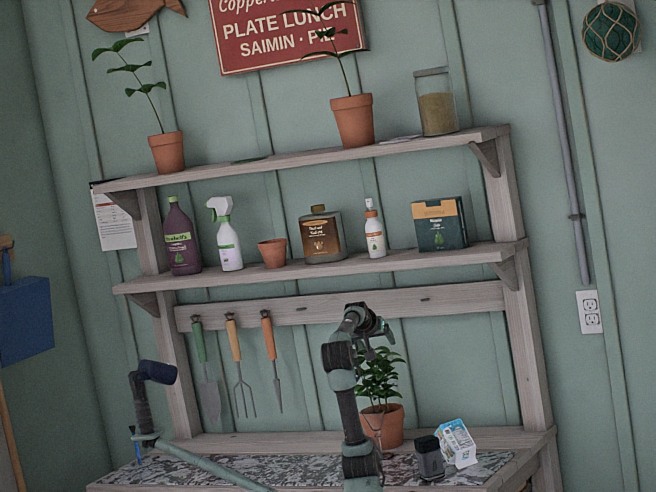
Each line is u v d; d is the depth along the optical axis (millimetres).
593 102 3393
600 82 3374
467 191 3604
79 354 4291
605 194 3426
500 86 3503
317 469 3544
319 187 3812
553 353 3578
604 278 3458
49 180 4241
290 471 3568
